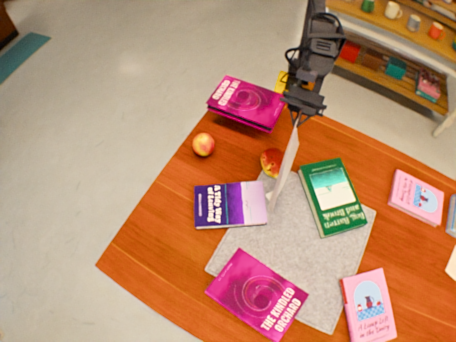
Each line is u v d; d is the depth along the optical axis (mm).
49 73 2426
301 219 803
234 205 806
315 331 638
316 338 628
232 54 2357
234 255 731
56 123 2061
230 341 641
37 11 3324
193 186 881
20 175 1819
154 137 1925
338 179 821
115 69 2349
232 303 665
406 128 1878
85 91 2228
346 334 623
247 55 2342
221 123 1005
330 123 986
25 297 1358
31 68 2517
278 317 639
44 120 2091
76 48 2605
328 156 914
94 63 2428
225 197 821
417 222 768
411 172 863
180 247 782
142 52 2450
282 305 654
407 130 1868
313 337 630
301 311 667
